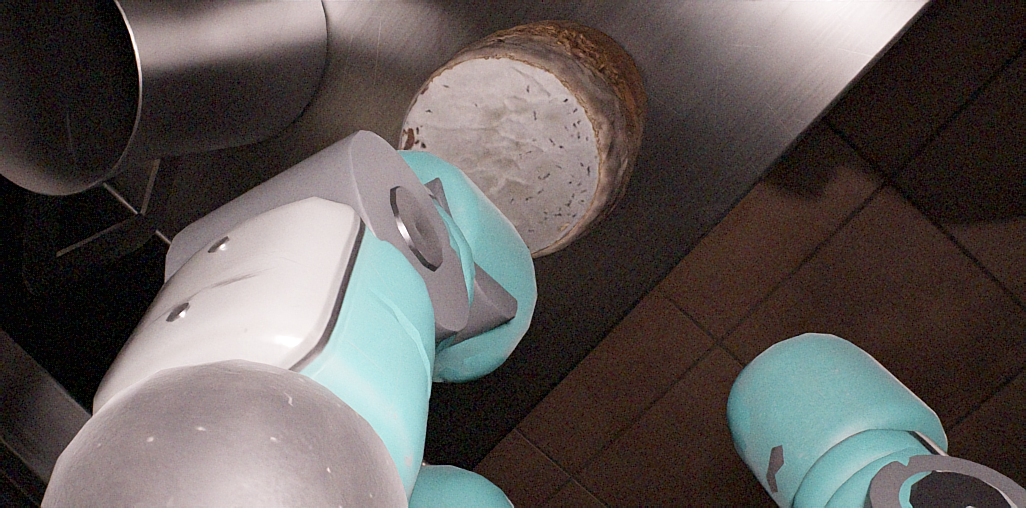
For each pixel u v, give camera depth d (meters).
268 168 0.391
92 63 0.353
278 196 0.086
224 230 0.087
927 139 1.161
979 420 1.264
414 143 0.271
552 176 0.264
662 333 1.341
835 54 0.319
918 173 1.177
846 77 0.321
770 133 0.334
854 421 0.123
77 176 0.297
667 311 1.328
